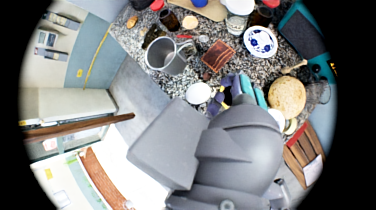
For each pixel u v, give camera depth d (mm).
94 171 2063
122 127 1741
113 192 1975
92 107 1290
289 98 159
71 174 1722
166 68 282
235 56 287
